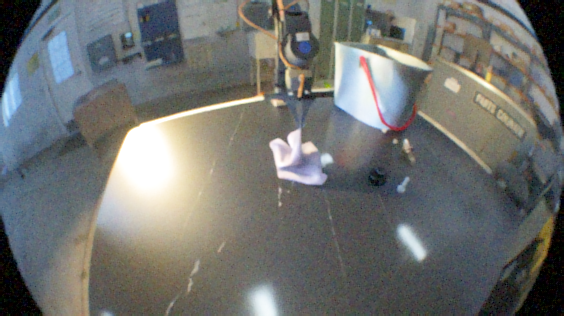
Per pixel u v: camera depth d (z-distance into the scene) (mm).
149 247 329
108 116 1555
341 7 2299
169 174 494
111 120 1603
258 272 311
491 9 1299
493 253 252
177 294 265
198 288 280
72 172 1517
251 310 258
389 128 656
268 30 2626
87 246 924
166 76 2541
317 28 2467
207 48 2454
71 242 898
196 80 2784
